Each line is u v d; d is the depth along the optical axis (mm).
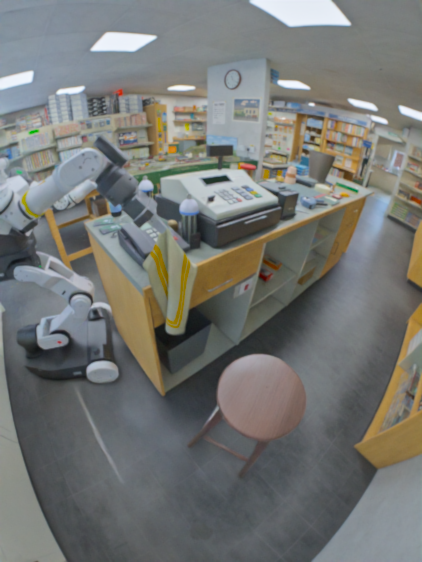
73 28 941
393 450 680
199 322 1310
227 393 657
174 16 986
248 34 1243
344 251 2516
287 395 635
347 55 1072
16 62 1214
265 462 965
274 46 1419
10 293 2055
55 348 1357
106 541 664
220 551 633
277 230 912
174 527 740
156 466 985
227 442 1072
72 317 1181
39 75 1861
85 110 3230
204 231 793
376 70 1088
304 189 1483
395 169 5972
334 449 947
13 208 447
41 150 3181
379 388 1172
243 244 815
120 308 1081
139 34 1304
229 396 650
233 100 2633
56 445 1031
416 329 1405
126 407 1241
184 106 5868
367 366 1321
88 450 1031
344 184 1618
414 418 572
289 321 1706
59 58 1513
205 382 1361
